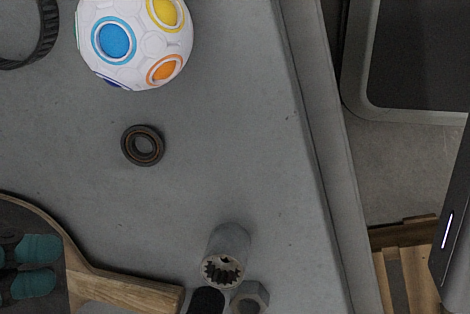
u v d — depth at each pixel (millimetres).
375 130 1207
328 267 344
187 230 351
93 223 365
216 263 329
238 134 306
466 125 392
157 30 223
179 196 338
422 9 831
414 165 1234
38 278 167
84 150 333
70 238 363
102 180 343
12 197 355
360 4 877
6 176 358
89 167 340
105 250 376
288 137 300
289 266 350
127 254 374
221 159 317
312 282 354
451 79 880
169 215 348
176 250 363
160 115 309
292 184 316
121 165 334
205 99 298
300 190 317
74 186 351
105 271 375
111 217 359
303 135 299
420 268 1210
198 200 336
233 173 320
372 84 911
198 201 337
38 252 164
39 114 326
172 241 359
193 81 294
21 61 307
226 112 300
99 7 220
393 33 859
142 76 236
